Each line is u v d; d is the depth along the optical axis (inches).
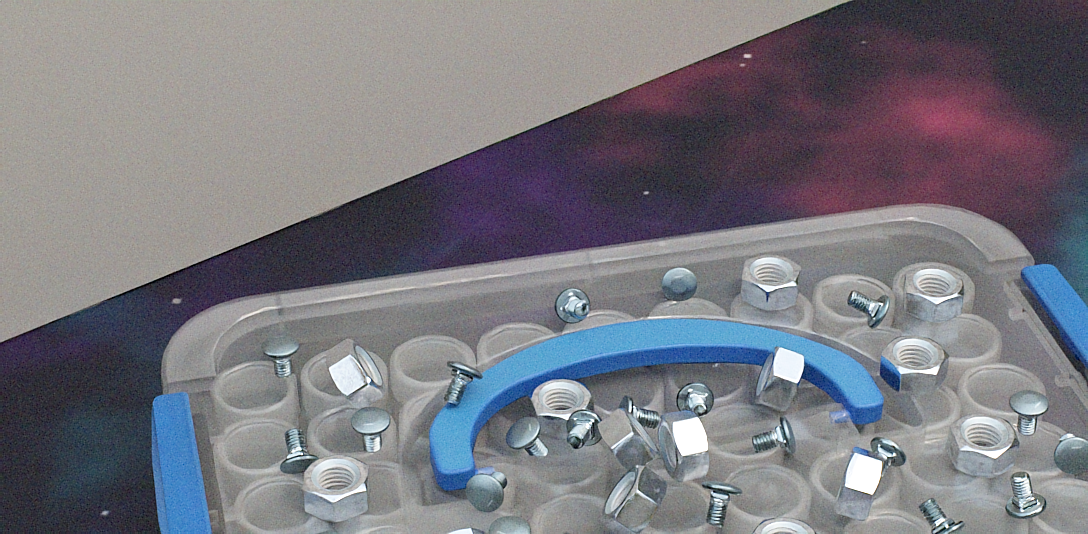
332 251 35.06
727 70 39.75
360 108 35.35
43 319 33.35
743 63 39.96
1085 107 38.75
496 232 35.51
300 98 34.46
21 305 32.96
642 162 37.23
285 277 34.47
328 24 34.10
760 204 36.20
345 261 34.83
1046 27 41.09
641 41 38.76
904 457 26.00
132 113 32.55
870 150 37.56
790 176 36.89
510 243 35.26
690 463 25.76
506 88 37.21
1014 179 36.84
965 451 25.98
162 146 33.20
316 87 34.56
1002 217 35.91
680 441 25.71
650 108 38.66
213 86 33.26
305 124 34.78
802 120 38.35
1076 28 41.07
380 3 34.56
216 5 32.58
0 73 30.79
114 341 33.11
